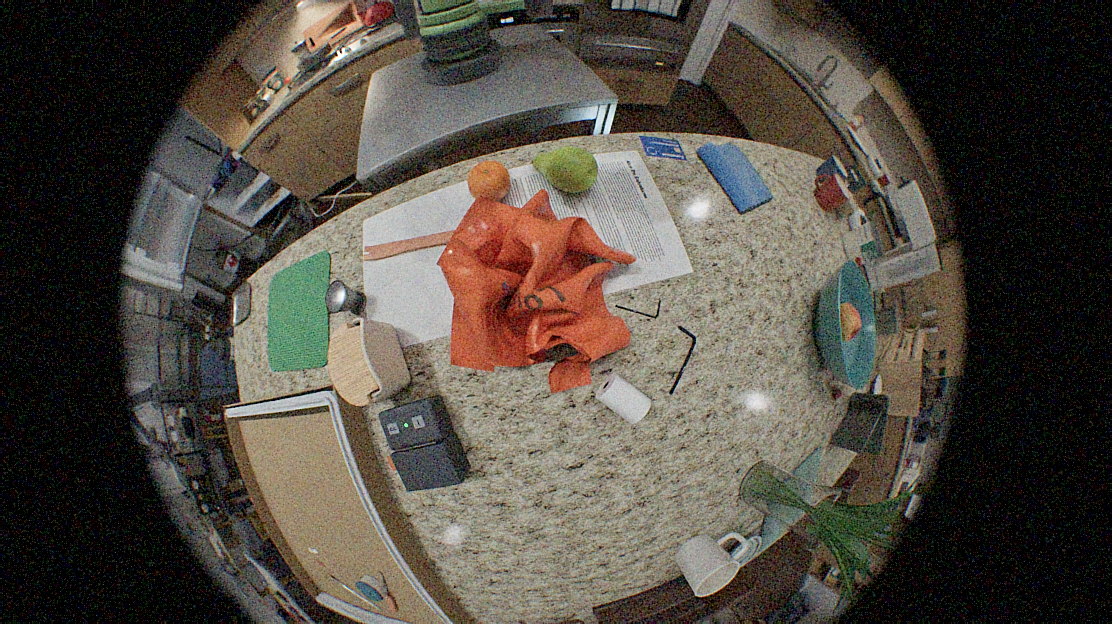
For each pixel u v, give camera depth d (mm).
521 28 406
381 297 329
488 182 301
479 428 304
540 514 285
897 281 203
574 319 296
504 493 290
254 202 1062
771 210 351
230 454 1035
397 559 224
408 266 335
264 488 262
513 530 280
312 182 1143
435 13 193
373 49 555
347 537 261
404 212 348
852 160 533
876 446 153
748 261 334
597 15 643
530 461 297
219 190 574
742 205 335
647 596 237
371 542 263
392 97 361
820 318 272
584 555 271
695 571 198
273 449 282
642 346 317
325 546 251
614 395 271
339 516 269
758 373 308
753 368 310
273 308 325
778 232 344
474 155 1395
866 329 238
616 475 292
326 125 821
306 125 730
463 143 371
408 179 1379
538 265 226
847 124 469
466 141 369
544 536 278
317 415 298
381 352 252
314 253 343
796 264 335
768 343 315
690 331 319
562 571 266
